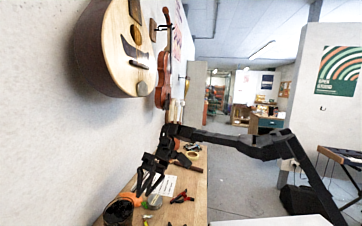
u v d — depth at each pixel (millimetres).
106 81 301
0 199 243
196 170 804
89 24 278
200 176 767
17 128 256
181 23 1474
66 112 344
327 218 1380
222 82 9026
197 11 1950
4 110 237
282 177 1843
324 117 1650
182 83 1892
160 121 1097
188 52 2138
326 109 1636
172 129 447
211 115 6986
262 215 1469
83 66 287
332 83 1594
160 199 564
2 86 232
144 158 363
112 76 289
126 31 344
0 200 243
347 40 1521
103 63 277
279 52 3531
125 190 625
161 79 742
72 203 386
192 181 721
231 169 2290
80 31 279
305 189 1529
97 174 470
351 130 1611
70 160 367
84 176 417
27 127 270
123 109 583
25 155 272
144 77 434
